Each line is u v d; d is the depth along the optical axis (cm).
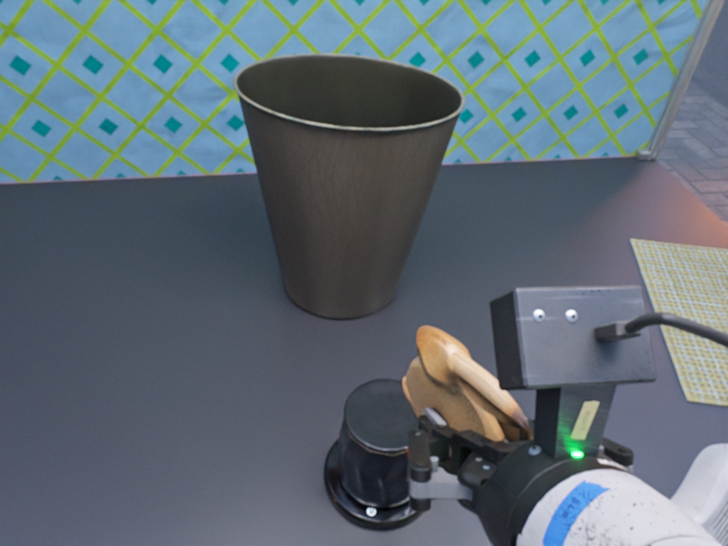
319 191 66.9
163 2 88.3
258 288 85.5
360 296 78.4
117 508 59.6
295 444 66.2
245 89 71.5
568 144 117.2
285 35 94.4
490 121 110.8
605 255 95.7
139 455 64.2
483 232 98.8
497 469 30.1
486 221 101.3
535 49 103.1
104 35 89.9
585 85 109.3
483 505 30.2
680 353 79.6
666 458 67.3
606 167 117.7
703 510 25.8
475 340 79.8
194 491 61.4
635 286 28.4
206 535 58.0
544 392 28.6
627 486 25.0
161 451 64.7
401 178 66.2
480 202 105.8
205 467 63.5
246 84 71.6
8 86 92.4
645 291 89.4
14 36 88.0
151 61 93.5
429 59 101.0
